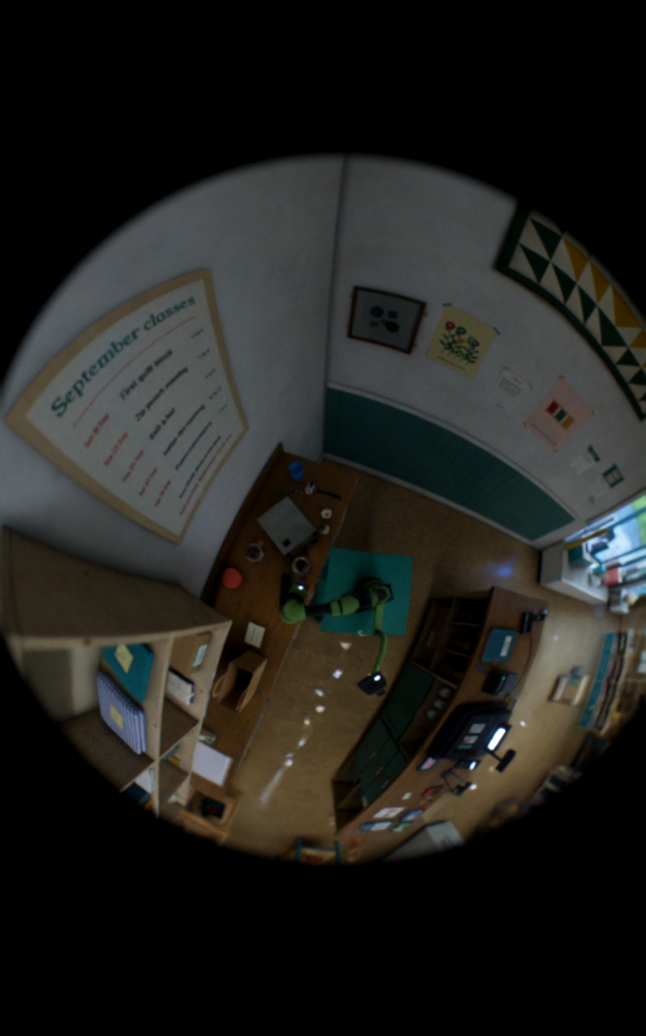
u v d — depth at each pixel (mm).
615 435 397
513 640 796
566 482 1048
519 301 322
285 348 733
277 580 960
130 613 216
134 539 381
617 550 2304
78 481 159
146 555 439
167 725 235
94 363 96
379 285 607
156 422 340
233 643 812
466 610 1309
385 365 1115
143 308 115
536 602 910
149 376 249
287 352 766
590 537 1126
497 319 499
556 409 691
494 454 1321
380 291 632
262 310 454
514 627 852
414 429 1506
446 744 474
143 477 360
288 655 1542
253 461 961
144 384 247
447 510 2177
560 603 1759
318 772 874
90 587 155
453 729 552
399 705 1116
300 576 977
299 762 943
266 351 633
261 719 1194
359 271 545
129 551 364
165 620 305
